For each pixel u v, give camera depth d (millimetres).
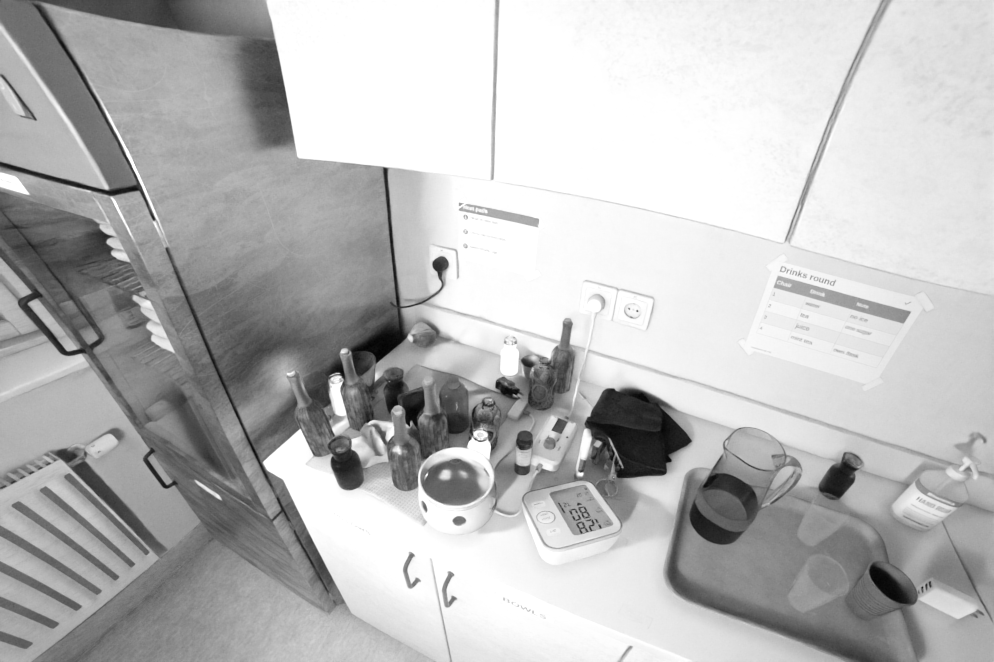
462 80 538
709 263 871
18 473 1016
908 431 865
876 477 930
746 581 724
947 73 354
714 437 1015
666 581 705
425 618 1059
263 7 932
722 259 854
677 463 946
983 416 784
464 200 1020
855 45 366
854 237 453
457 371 1157
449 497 831
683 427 1037
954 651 638
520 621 822
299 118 671
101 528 1183
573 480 898
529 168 574
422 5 500
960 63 349
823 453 966
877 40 359
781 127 426
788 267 803
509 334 1168
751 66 407
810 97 401
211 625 1384
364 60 572
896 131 386
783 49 389
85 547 1161
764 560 757
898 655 622
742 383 986
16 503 1002
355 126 640
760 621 665
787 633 647
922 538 802
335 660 1343
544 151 552
